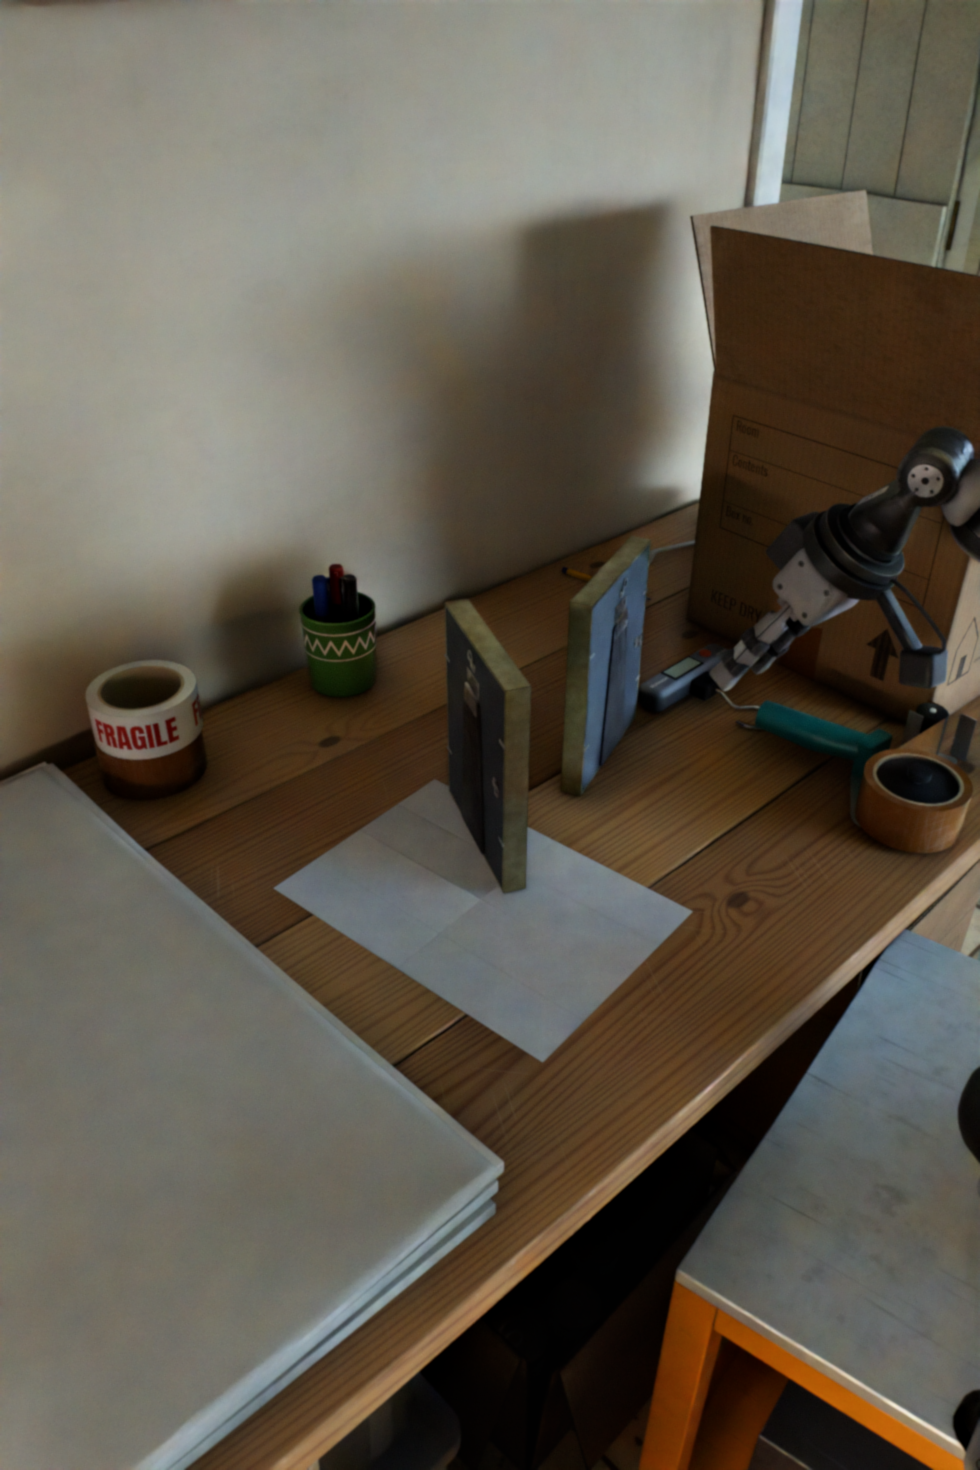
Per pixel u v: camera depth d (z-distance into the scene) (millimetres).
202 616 1189
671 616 1397
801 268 1056
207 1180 699
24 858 956
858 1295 826
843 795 1092
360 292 1155
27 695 1084
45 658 1081
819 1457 1007
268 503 1187
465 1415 1159
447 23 1090
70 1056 779
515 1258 693
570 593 1447
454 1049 831
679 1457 985
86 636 1103
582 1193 731
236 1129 731
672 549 1561
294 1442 600
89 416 1010
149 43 907
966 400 1001
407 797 1086
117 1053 782
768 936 930
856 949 918
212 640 1212
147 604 1136
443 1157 715
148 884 930
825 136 2345
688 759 1141
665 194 1405
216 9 932
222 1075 768
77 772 1117
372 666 1233
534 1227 710
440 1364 1181
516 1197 728
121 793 1081
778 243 1060
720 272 1131
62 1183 695
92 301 968
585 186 1307
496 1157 716
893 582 733
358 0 1016
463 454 1354
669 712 1214
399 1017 856
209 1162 710
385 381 1226
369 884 982
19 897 915
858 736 1102
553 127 1237
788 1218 881
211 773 1117
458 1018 857
